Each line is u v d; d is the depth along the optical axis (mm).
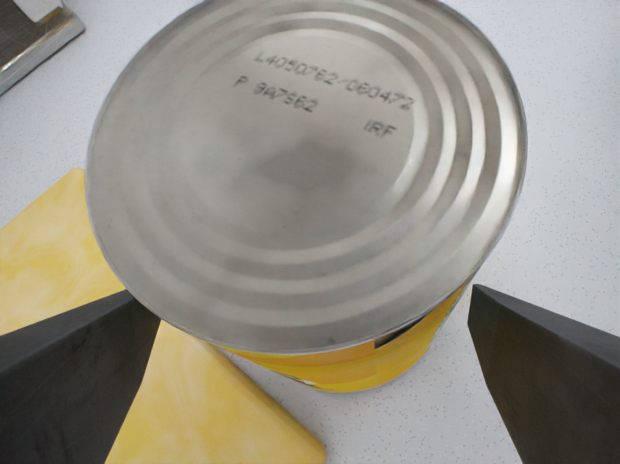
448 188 72
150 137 83
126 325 84
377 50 84
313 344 66
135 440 149
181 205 77
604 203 170
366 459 148
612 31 200
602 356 62
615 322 154
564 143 182
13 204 206
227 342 67
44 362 62
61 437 66
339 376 102
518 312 82
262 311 68
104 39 239
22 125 224
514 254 168
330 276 69
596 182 174
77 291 173
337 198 73
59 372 66
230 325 68
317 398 158
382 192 72
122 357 83
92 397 74
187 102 85
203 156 79
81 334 71
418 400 153
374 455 149
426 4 87
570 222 170
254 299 69
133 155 81
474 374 154
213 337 68
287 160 77
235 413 149
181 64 89
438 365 157
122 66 229
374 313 66
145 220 76
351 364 85
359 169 74
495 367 89
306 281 69
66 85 230
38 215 188
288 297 68
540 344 75
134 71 90
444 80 80
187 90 86
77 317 75
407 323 64
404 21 85
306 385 147
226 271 71
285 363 80
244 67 86
